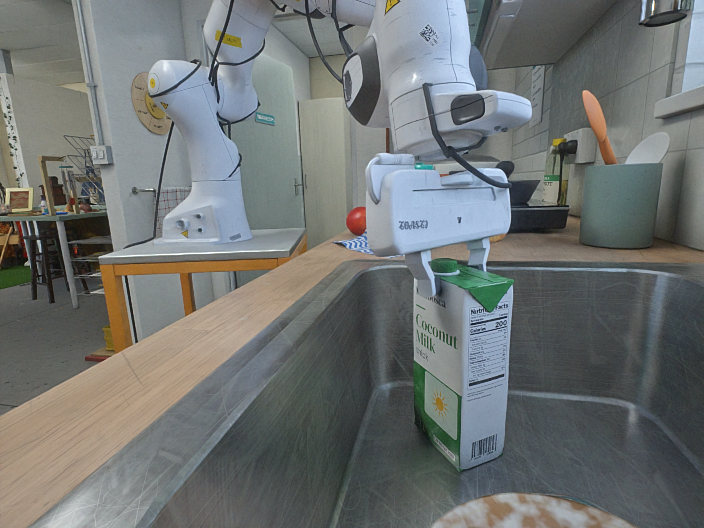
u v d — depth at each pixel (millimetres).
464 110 327
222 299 404
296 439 270
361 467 392
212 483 174
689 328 412
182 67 766
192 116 799
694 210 587
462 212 384
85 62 1842
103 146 1872
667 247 605
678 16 225
